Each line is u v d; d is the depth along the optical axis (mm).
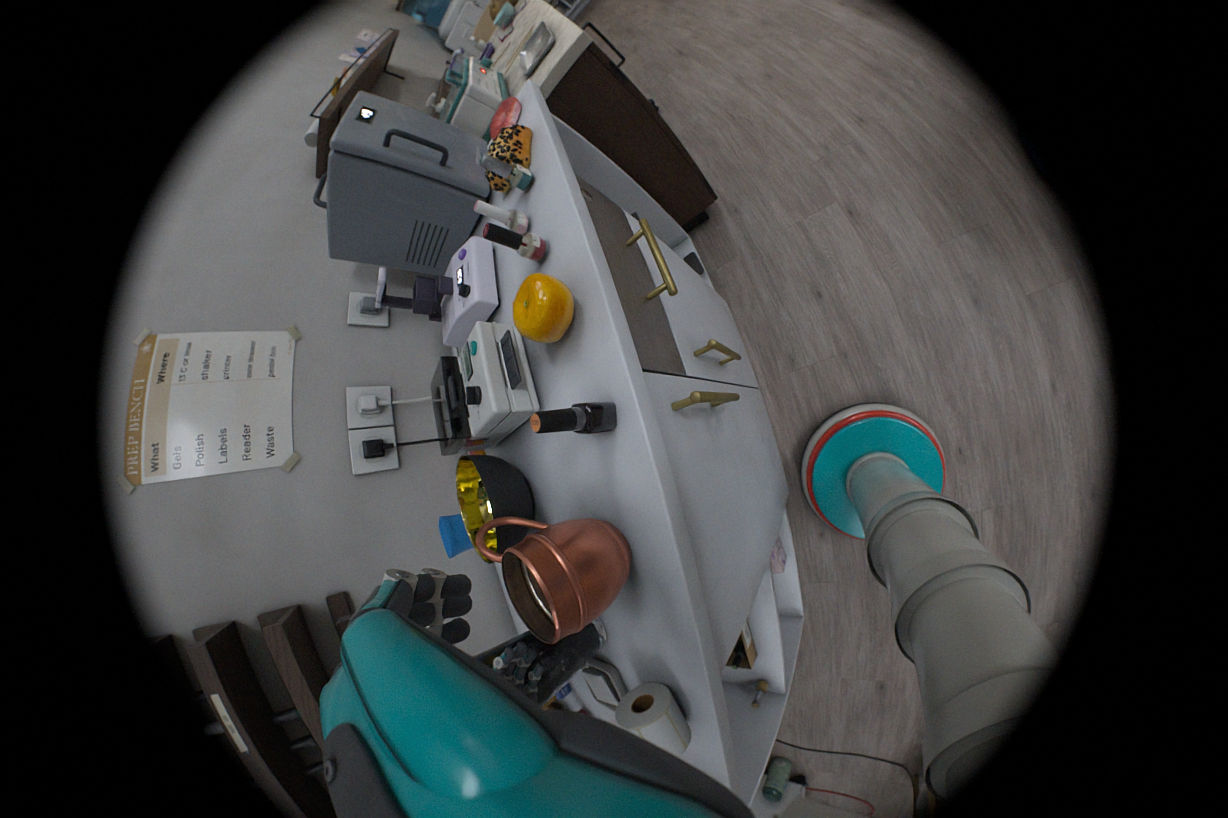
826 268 616
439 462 480
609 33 922
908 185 389
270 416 275
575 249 236
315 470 317
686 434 280
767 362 786
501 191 325
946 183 311
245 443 238
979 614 82
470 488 361
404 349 477
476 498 367
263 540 230
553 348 274
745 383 598
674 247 858
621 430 219
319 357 351
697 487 266
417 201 314
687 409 300
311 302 346
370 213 294
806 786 558
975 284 337
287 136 266
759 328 788
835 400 656
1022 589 75
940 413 454
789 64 460
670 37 700
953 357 414
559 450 283
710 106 712
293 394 310
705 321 488
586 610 160
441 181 303
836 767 523
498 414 256
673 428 262
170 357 146
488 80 349
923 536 189
